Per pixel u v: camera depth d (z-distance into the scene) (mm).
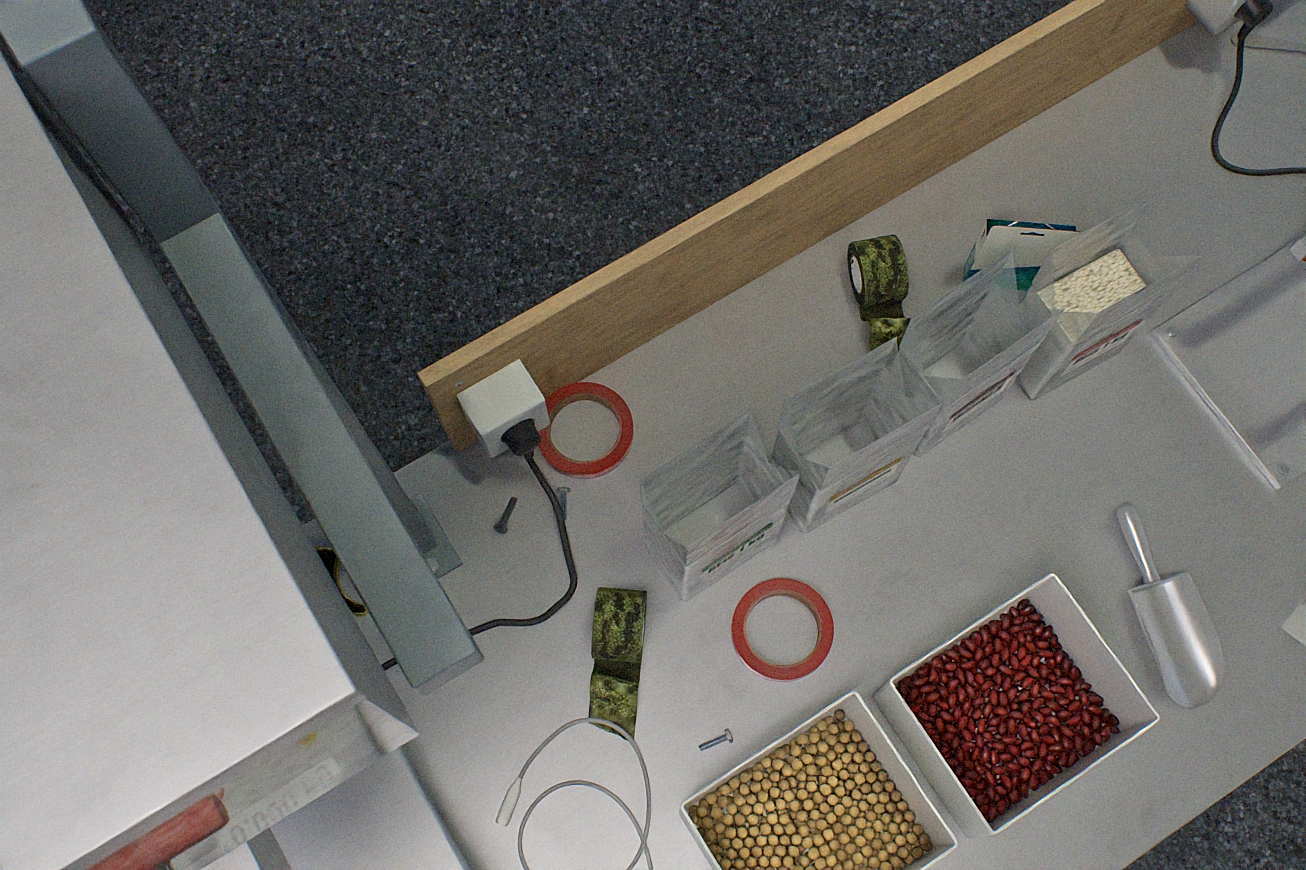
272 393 683
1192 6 1543
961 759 1336
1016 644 1372
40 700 470
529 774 1347
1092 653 1322
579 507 1434
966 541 1427
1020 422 1470
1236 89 1595
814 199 1414
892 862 1302
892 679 1271
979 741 1340
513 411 1312
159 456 498
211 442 500
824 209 1455
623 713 1363
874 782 1328
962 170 1566
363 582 653
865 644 1392
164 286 692
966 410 1380
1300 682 1385
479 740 1357
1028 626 1379
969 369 1488
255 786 585
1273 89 1605
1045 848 1330
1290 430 1458
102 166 636
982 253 1442
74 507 492
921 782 1349
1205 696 1376
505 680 1376
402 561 657
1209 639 1380
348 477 670
